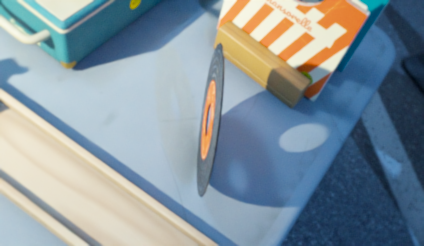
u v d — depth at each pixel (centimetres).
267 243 55.9
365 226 142.1
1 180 52.2
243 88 67.6
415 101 172.5
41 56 64.7
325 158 63.6
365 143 158.6
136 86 64.7
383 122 164.7
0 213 52.5
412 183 153.2
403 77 178.0
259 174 60.6
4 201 53.3
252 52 65.4
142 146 59.9
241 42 66.0
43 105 60.7
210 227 55.7
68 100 61.7
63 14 57.1
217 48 52.7
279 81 65.1
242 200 58.3
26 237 51.6
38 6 57.4
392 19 194.6
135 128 61.2
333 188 147.2
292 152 63.3
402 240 141.7
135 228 53.3
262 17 63.7
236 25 67.6
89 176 55.7
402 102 171.2
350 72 72.8
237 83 67.9
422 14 199.6
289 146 63.7
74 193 54.3
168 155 59.9
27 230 52.0
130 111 62.4
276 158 62.3
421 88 174.6
